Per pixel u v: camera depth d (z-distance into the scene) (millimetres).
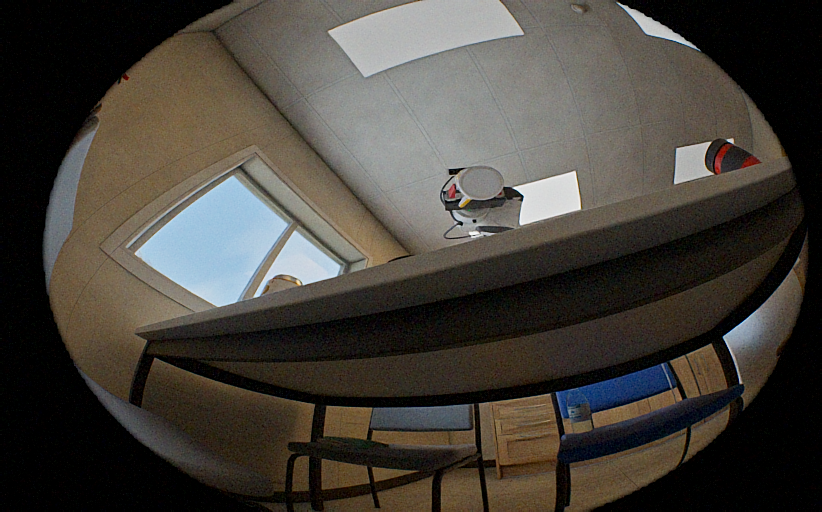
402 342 191
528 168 2069
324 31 1058
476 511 428
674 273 139
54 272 199
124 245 509
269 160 1338
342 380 518
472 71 1397
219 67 968
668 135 1641
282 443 647
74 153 85
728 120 1247
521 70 1366
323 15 924
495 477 1015
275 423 697
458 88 1513
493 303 189
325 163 1982
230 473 106
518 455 1077
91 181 375
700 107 1275
